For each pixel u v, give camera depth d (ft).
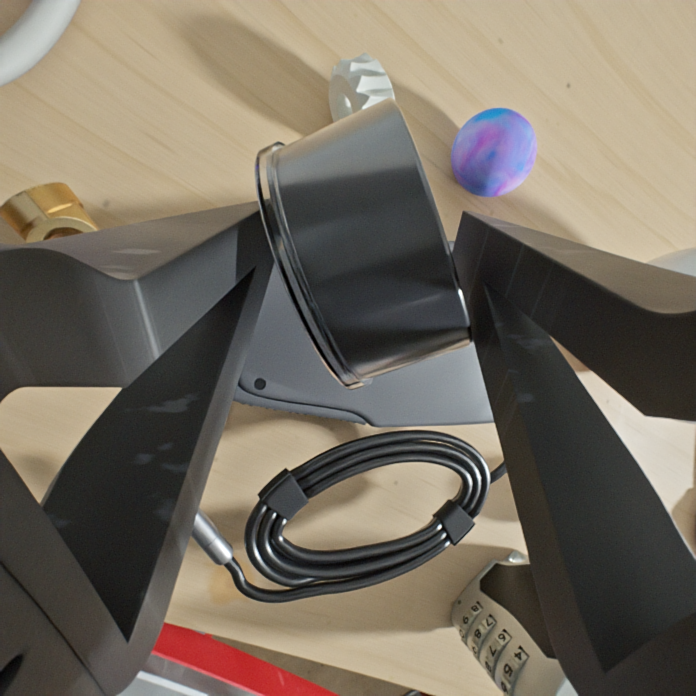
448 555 0.731
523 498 0.217
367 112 0.242
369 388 0.553
